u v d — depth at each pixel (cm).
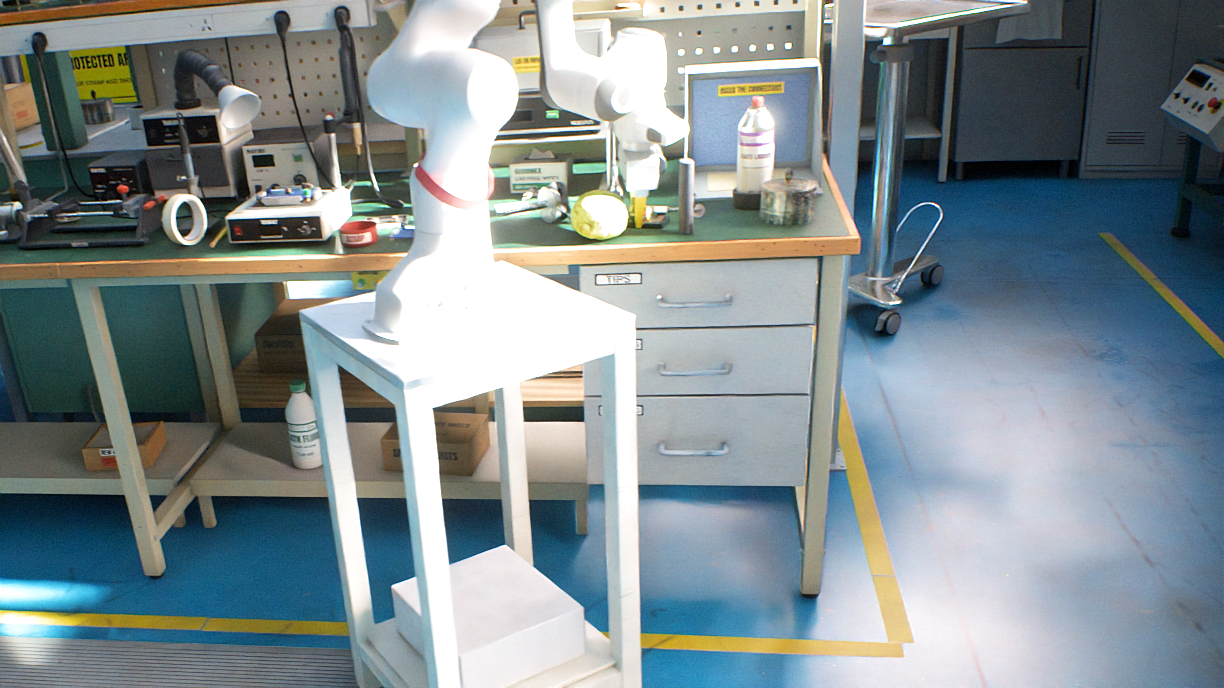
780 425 216.6
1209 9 460.0
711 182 234.9
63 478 287.1
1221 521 246.6
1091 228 439.0
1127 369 321.5
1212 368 317.1
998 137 501.0
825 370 213.3
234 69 273.4
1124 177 499.5
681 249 201.3
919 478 277.1
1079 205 467.5
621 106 191.8
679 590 243.5
